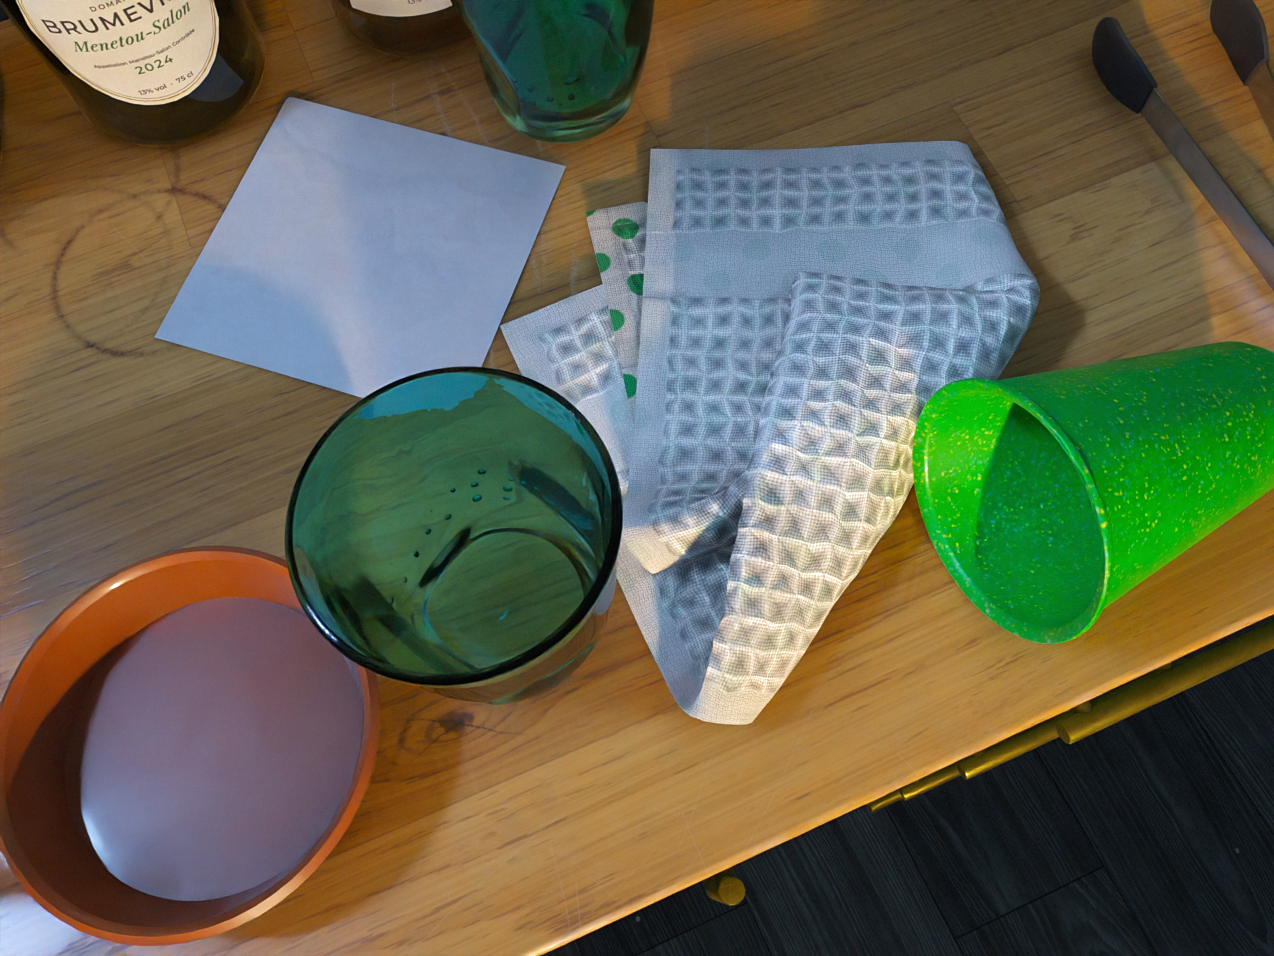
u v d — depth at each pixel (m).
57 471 0.368
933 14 0.434
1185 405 0.295
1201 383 0.302
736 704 0.310
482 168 0.410
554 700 0.334
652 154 0.407
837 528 0.319
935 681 0.333
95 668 0.333
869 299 0.349
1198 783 1.177
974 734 0.326
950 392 0.313
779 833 0.317
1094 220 0.395
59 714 0.324
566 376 0.371
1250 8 0.403
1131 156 0.405
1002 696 0.330
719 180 0.398
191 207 0.408
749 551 0.310
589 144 0.414
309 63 0.433
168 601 0.337
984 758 0.601
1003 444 0.345
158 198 0.410
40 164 0.418
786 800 0.321
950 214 0.379
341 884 0.315
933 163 0.393
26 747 0.312
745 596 0.308
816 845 1.164
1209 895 1.134
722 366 0.363
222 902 0.302
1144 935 1.122
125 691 0.332
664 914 1.142
